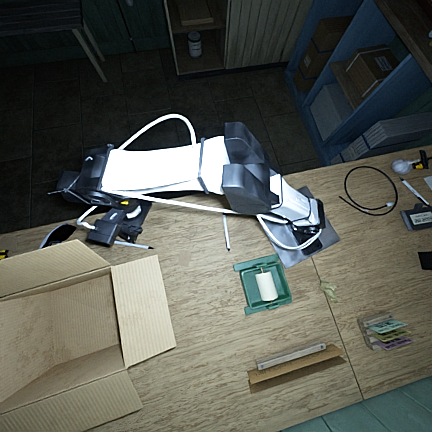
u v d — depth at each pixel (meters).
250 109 1.747
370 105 1.168
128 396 0.322
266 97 1.795
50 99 1.679
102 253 0.523
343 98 1.442
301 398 0.450
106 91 1.732
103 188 0.230
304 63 1.599
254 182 0.216
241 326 0.488
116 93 1.730
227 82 1.824
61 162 1.513
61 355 0.449
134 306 0.347
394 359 0.482
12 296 0.344
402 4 0.900
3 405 0.314
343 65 1.317
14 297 0.370
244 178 0.196
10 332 0.372
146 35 1.777
